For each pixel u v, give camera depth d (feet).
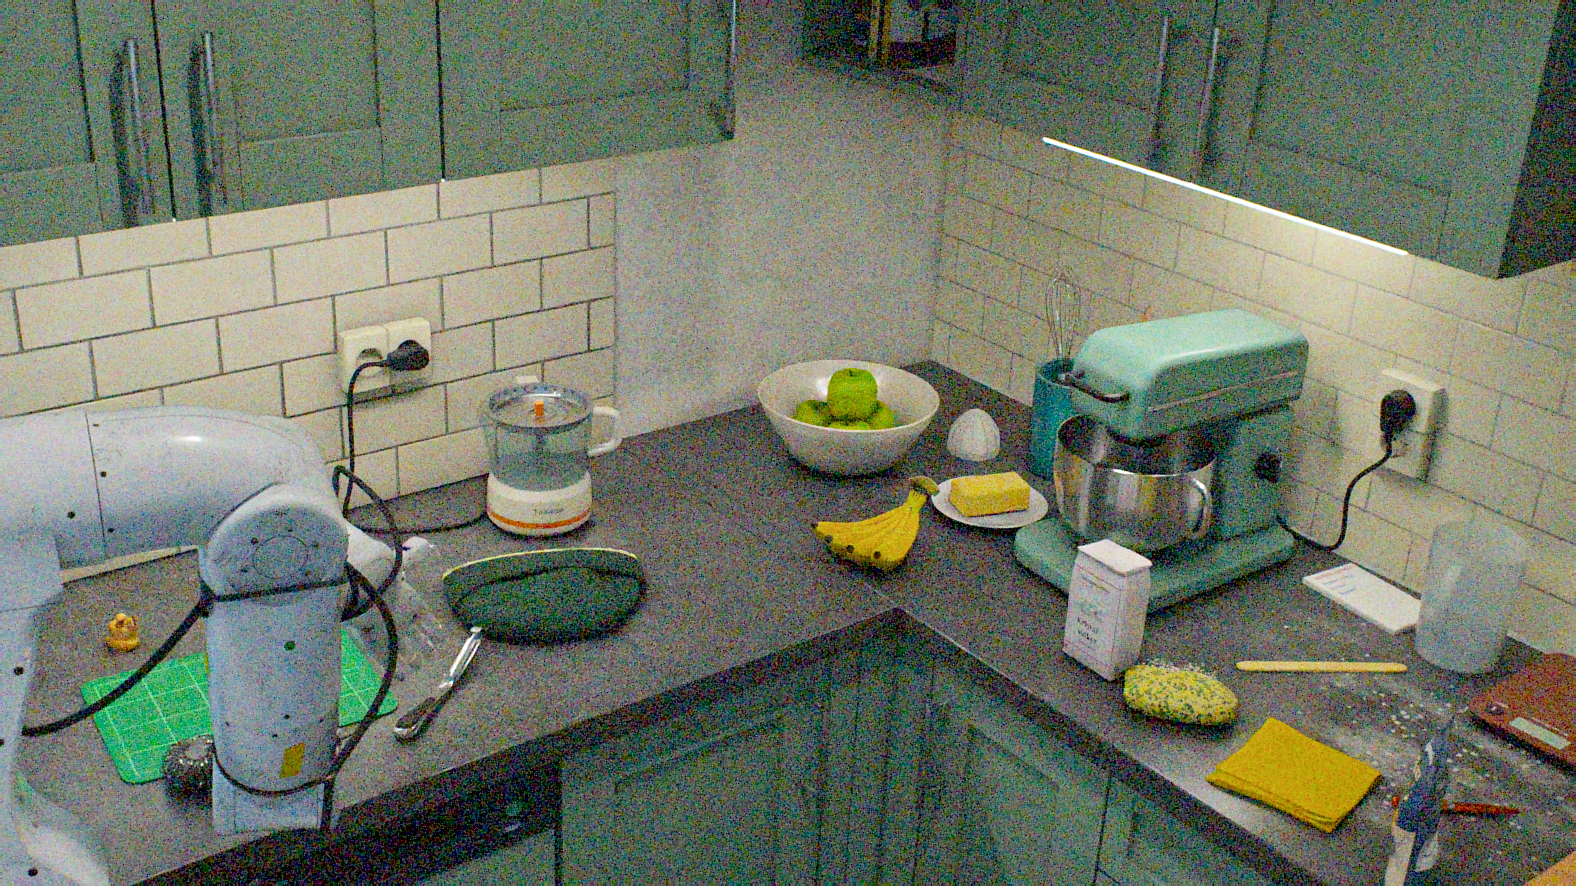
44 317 6.562
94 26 5.280
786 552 7.501
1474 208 5.675
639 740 6.553
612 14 6.415
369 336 7.351
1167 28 6.370
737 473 8.213
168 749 5.787
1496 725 6.349
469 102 6.152
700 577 7.264
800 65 8.395
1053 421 8.162
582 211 7.886
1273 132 6.281
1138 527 7.046
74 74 5.319
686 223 8.310
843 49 8.401
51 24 5.227
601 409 7.562
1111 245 8.421
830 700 6.930
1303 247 7.518
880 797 7.592
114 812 5.648
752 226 8.568
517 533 7.500
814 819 7.365
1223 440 7.377
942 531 7.747
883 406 8.365
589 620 6.754
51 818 3.870
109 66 5.349
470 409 7.895
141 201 5.439
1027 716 6.600
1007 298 9.096
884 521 7.505
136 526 3.576
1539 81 5.404
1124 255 8.367
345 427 7.528
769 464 8.320
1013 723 6.780
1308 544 7.780
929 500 8.031
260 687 3.880
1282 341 7.206
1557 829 5.892
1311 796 5.952
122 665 6.456
